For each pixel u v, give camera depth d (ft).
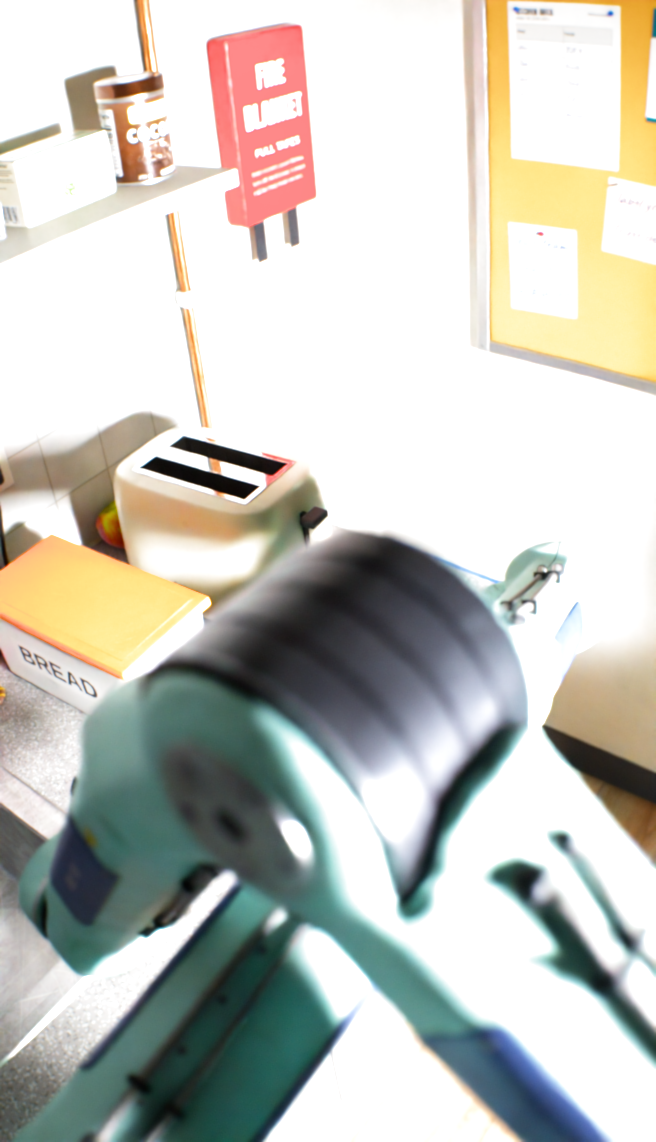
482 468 5.958
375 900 0.818
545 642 2.068
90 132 3.265
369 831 0.796
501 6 4.102
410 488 6.444
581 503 5.633
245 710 0.783
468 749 0.861
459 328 5.457
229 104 4.080
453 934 0.822
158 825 1.069
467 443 5.918
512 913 0.816
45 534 4.226
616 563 5.719
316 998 1.378
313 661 0.806
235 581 3.683
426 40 4.486
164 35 3.756
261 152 4.345
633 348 4.795
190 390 4.748
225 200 4.461
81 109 3.578
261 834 0.836
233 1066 1.285
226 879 2.979
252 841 0.856
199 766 0.840
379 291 5.652
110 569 3.616
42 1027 2.572
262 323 5.021
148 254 4.146
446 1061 0.898
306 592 0.876
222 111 4.124
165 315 4.373
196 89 4.032
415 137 4.880
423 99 4.711
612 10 3.802
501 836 0.828
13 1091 2.404
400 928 0.827
